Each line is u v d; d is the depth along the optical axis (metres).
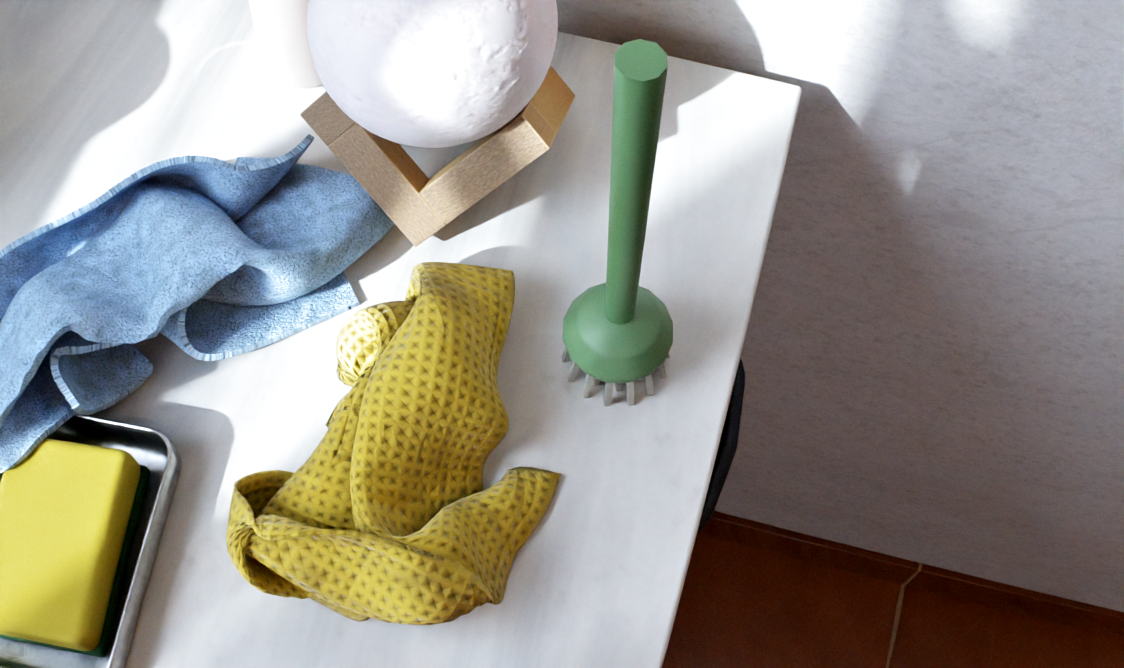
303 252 0.562
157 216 0.573
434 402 0.521
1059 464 1.040
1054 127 0.654
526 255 0.614
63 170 0.641
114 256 0.586
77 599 0.499
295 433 0.571
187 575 0.540
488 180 0.579
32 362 0.520
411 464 0.523
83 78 0.670
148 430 0.549
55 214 0.628
